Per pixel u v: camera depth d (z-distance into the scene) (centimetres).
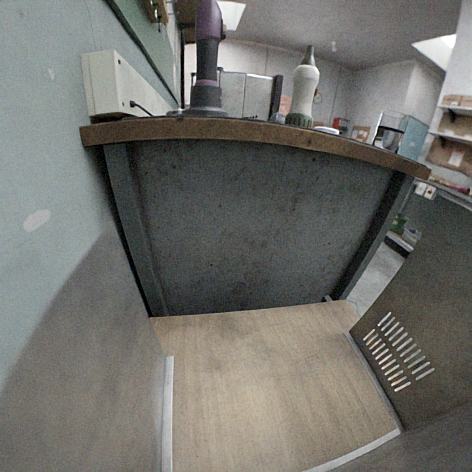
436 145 136.1
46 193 16.2
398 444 18.1
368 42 193.3
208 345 38.2
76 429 7.8
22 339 12.6
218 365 34.8
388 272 148.6
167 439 24.0
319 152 33.0
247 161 32.9
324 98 377.1
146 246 37.6
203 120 23.0
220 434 25.3
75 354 9.4
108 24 19.1
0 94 7.8
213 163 32.3
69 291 9.6
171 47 75.2
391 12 107.8
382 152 28.2
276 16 186.2
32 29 7.5
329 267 56.0
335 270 57.5
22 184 12.7
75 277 10.3
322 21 175.7
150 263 40.4
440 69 171.6
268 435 25.3
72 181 20.8
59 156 17.5
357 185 38.6
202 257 46.3
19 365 5.4
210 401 29.4
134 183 29.9
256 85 66.1
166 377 32.0
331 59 298.3
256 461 22.3
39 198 15.2
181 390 30.5
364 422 25.8
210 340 39.1
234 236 43.6
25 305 13.5
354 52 241.1
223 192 36.3
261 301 61.9
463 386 15.7
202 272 49.6
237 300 59.6
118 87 20.7
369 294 124.1
